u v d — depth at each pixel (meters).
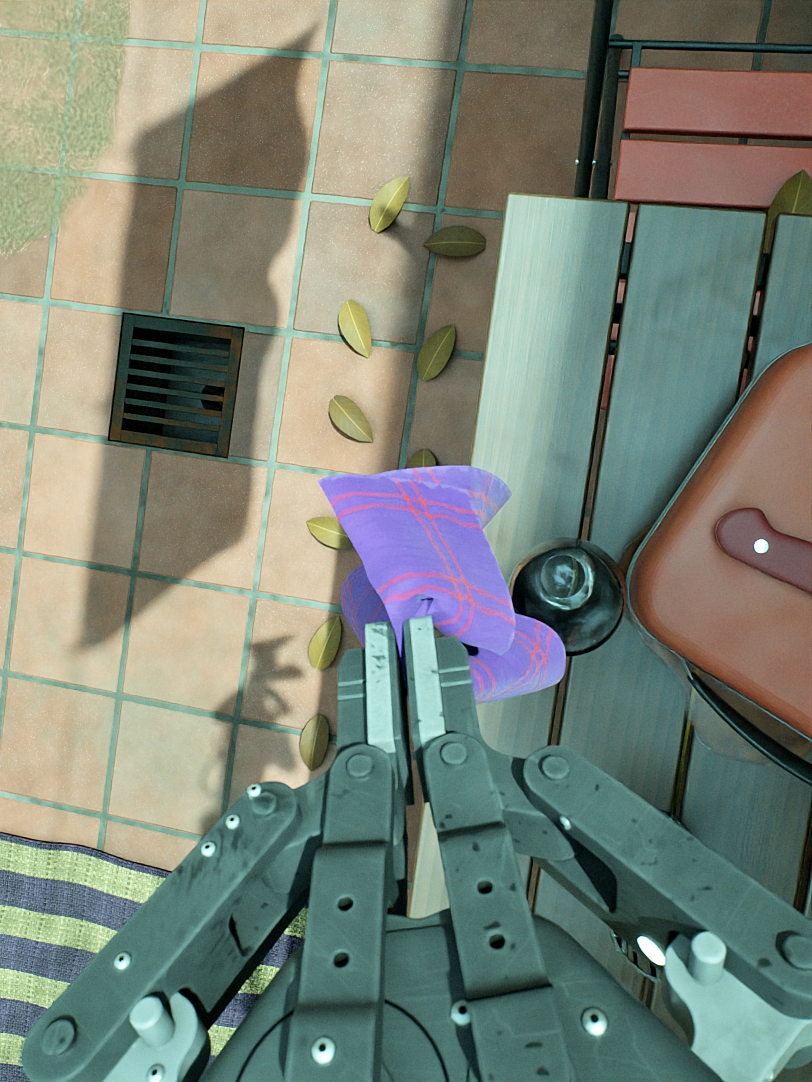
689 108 0.763
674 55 1.184
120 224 1.333
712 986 0.133
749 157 0.757
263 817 0.159
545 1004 0.120
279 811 0.160
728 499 0.444
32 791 1.416
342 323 1.269
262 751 1.345
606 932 0.549
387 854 0.148
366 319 1.261
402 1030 0.128
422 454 1.271
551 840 0.162
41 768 1.411
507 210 0.533
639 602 0.462
